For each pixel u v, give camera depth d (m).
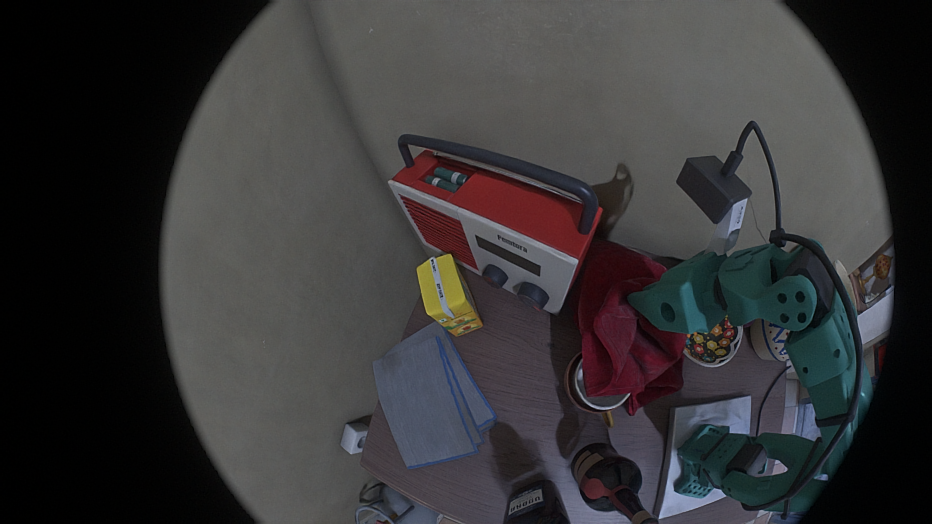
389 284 0.510
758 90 0.095
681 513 0.154
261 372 0.175
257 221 0.163
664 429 0.226
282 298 0.226
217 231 0.098
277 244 0.206
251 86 0.072
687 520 0.144
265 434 0.149
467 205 0.214
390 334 0.547
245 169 0.121
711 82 0.119
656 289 0.143
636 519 0.084
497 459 0.219
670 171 0.222
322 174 0.256
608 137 0.218
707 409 0.216
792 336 0.059
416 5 0.115
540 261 0.207
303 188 0.229
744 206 0.109
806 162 0.107
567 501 0.189
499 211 0.209
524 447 0.227
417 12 0.123
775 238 0.088
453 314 0.216
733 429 0.193
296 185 0.215
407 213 0.286
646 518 0.079
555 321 0.303
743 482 0.073
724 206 0.103
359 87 0.211
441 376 0.264
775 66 0.063
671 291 0.127
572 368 0.257
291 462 0.185
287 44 0.083
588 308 0.235
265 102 0.107
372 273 0.442
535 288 0.250
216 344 0.096
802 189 0.133
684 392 0.246
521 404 0.253
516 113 0.226
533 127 0.237
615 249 0.284
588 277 0.262
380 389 0.247
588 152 0.244
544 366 0.275
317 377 0.304
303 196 0.234
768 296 0.067
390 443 0.219
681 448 0.191
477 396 0.255
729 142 0.157
